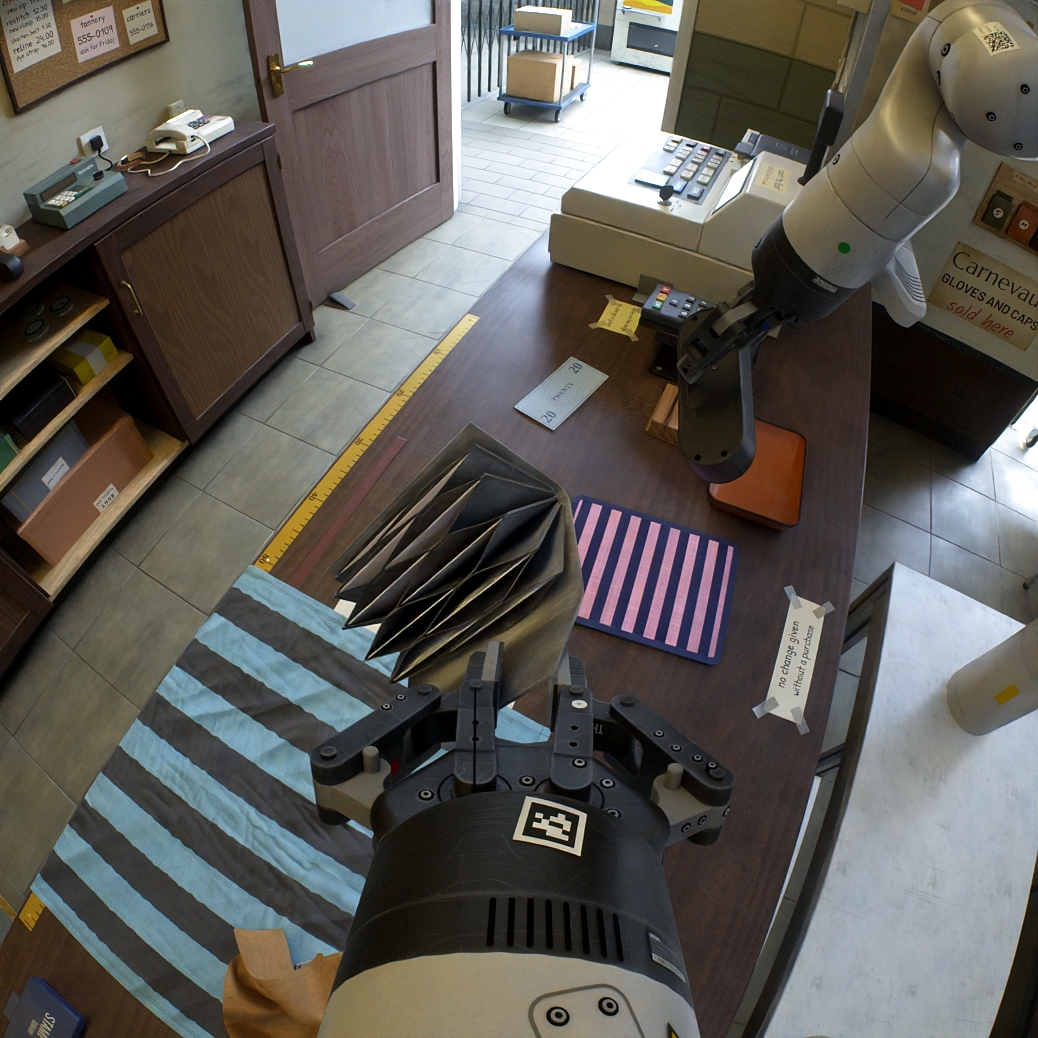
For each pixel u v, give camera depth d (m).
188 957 0.389
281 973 0.371
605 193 0.872
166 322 1.509
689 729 0.553
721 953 0.425
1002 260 1.484
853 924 0.454
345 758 0.163
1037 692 0.465
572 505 0.702
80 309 1.279
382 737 0.177
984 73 0.175
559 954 0.080
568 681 0.220
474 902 0.091
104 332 1.465
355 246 2.379
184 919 0.410
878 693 0.604
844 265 0.324
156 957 0.383
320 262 2.250
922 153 0.245
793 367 0.886
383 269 2.559
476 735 0.173
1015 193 1.301
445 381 0.820
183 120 1.443
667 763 0.175
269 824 0.475
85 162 1.195
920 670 0.621
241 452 1.900
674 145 1.022
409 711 0.192
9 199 1.139
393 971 0.079
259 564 0.636
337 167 2.060
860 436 0.806
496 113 3.915
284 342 2.048
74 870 0.415
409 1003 0.071
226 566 1.644
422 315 2.361
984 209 1.398
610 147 3.590
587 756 0.165
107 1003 0.343
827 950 0.440
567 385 0.825
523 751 0.176
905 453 2.062
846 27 1.481
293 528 0.666
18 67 0.938
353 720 0.542
